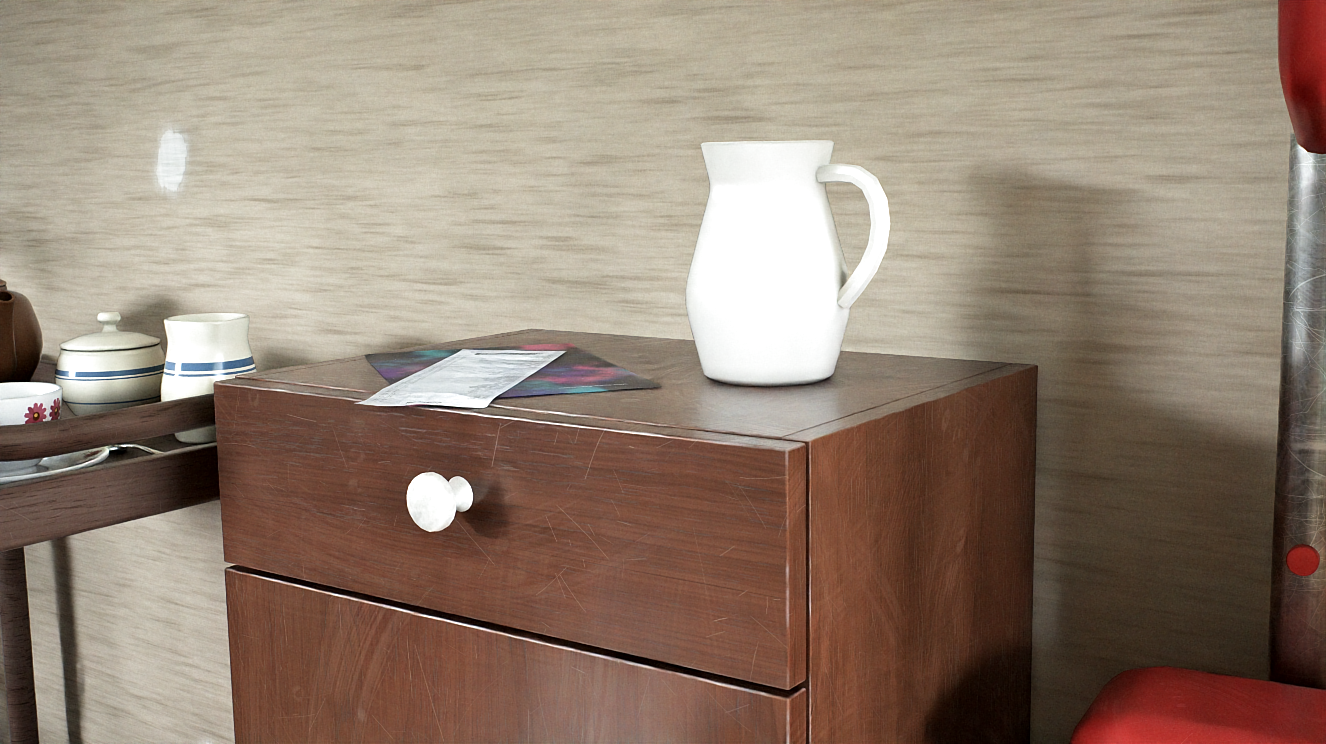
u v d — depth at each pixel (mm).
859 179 823
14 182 1580
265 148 1336
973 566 854
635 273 1109
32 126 1547
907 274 977
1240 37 837
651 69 1077
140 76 1430
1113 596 922
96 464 1031
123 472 989
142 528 1522
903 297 981
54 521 949
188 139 1399
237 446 902
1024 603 926
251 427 892
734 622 699
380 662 850
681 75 1063
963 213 949
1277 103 830
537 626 774
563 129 1132
